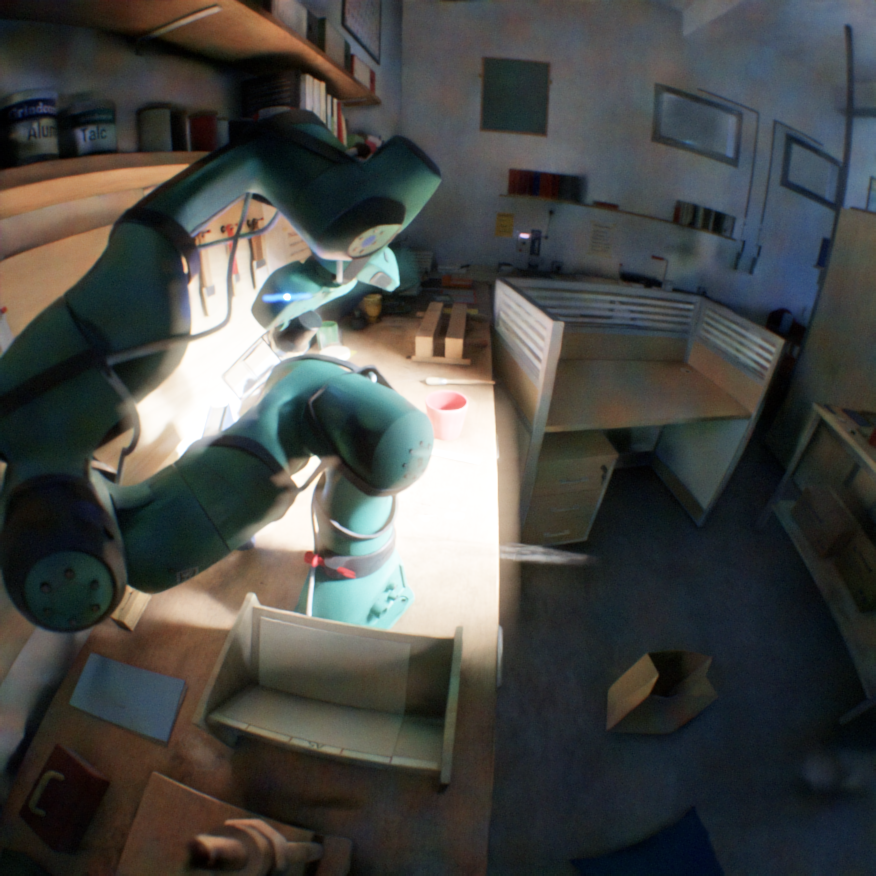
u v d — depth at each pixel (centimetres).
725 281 289.9
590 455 151.5
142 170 35.4
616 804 88.0
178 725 41.5
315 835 31.1
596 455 151.5
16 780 24.1
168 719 41.5
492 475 90.7
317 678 46.9
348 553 53.5
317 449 42.7
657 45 184.3
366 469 38.7
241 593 62.4
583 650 139.9
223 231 81.6
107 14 24.2
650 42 184.2
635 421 140.6
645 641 140.2
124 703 41.6
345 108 145.9
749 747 92.5
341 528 49.3
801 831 55.3
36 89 17.7
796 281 270.0
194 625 56.0
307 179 30.5
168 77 49.2
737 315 151.6
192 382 80.5
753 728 98.3
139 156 32.7
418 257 281.0
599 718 115.6
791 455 224.6
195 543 31.5
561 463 150.0
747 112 196.3
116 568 21.8
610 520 199.8
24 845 16.2
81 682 42.1
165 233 23.8
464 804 36.8
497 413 175.3
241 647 45.8
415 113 252.0
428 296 225.0
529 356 136.4
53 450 19.9
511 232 301.5
